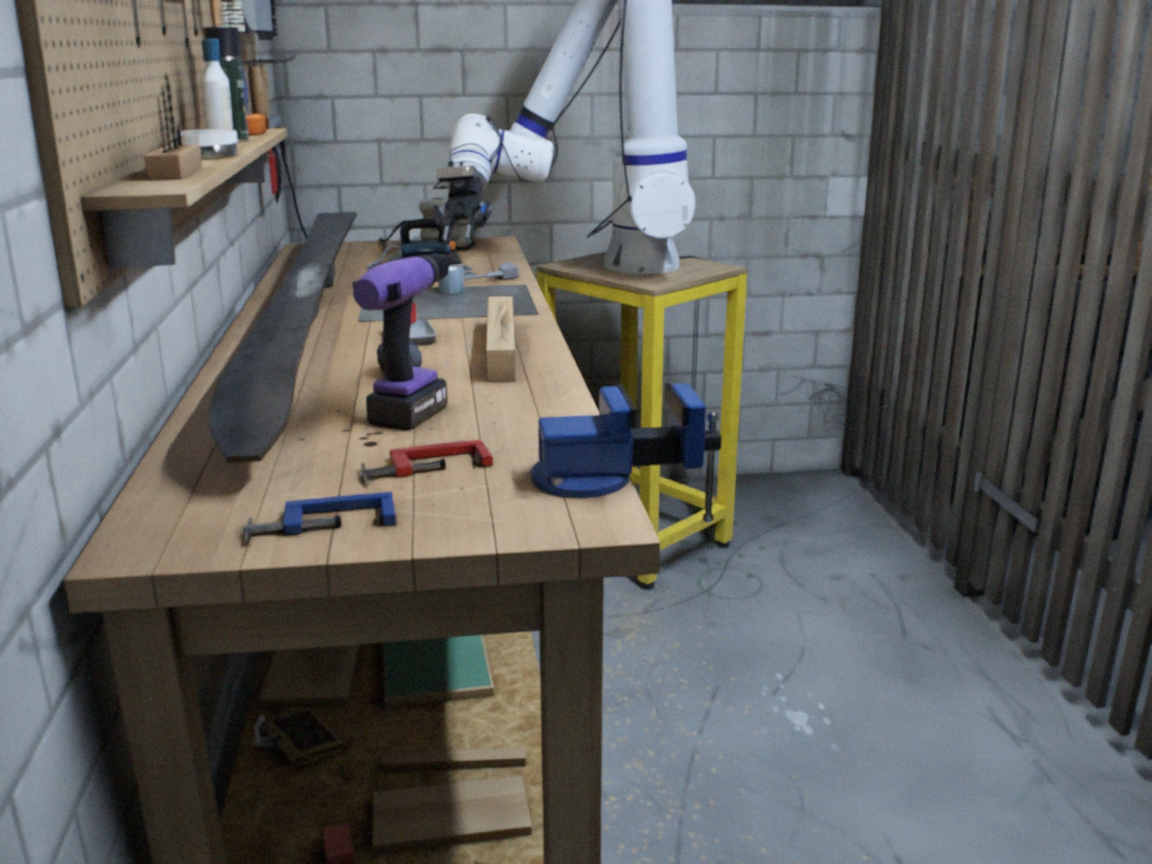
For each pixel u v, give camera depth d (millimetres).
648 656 2507
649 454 1289
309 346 1866
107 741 1219
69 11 1144
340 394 1613
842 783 2070
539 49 2969
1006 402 2509
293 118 2938
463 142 2378
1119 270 2052
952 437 2786
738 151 3155
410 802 1619
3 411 976
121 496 1251
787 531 3143
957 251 2706
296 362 1420
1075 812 1979
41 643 1038
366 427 1476
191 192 1203
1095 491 2989
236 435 1258
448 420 1502
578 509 1219
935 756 2146
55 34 1097
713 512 2948
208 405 1565
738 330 2806
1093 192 2153
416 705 1888
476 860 1527
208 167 1421
